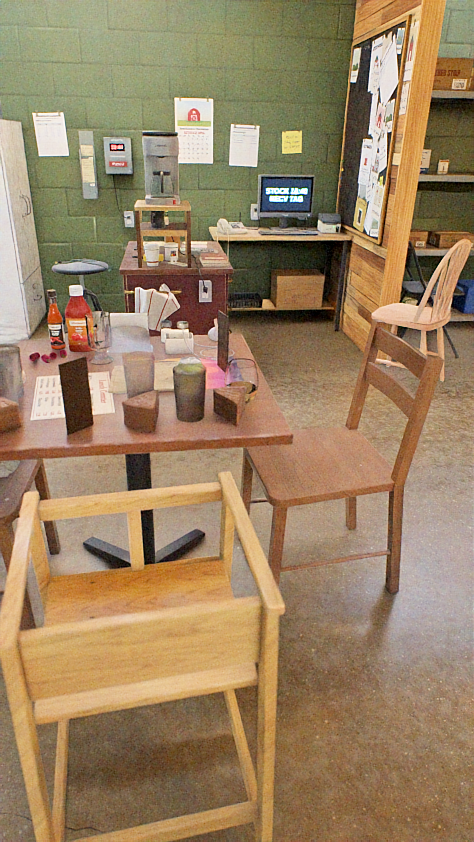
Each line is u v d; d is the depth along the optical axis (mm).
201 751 1380
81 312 1706
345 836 1216
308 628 1735
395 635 1717
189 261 3095
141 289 3042
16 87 3906
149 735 1415
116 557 1941
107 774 1326
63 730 1271
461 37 4070
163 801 1274
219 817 1063
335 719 1463
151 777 1322
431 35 2982
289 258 4658
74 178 4206
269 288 4754
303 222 4538
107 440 1253
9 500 1550
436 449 2770
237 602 887
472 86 3964
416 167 3277
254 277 4698
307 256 4667
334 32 3969
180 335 1757
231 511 1083
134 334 1753
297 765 1353
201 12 3830
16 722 848
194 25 3859
